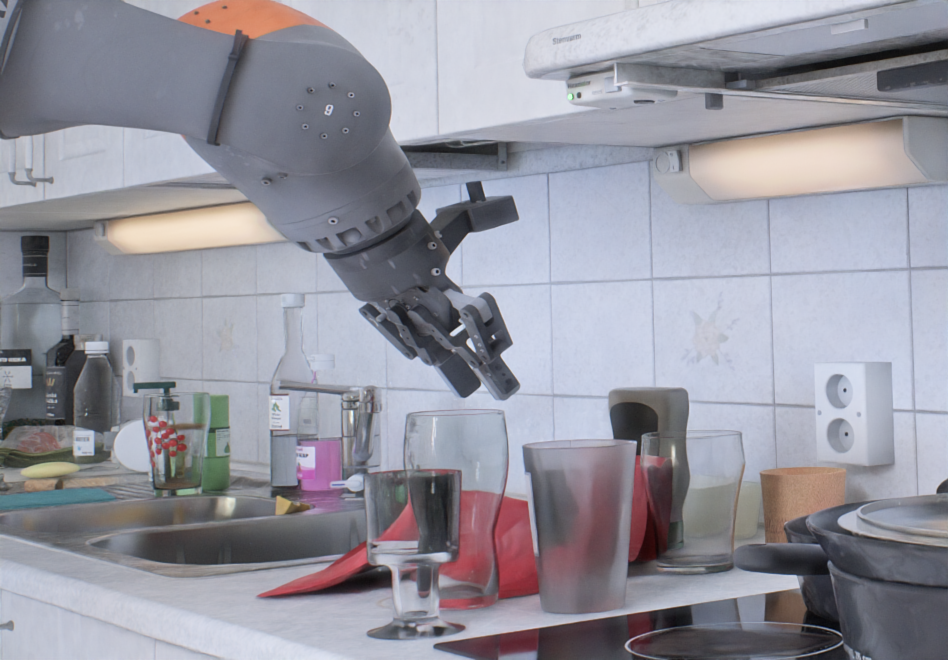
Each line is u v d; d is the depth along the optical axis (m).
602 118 1.617
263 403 2.787
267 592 1.487
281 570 1.643
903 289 1.740
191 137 1.185
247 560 2.018
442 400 2.383
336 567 1.499
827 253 1.822
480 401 2.312
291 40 1.175
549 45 1.283
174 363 3.047
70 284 3.426
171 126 1.119
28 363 3.276
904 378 1.736
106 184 2.384
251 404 2.819
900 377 1.740
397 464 2.469
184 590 1.536
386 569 1.638
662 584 1.516
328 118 1.155
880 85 1.224
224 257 2.906
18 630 1.789
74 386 3.175
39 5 1.082
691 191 1.894
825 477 1.678
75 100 1.096
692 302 1.986
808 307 1.842
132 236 3.000
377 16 1.835
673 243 2.014
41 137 2.577
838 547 0.967
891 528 0.968
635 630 1.283
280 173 1.183
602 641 1.243
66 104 1.097
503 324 1.291
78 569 1.677
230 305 2.885
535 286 2.222
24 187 2.627
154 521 2.278
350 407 2.239
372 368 2.528
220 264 2.916
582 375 2.141
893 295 1.750
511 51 1.651
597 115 1.590
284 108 1.137
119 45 1.097
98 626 1.628
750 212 1.915
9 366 3.278
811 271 1.841
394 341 1.352
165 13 2.248
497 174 2.308
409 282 1.265
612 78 1.282
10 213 2.862
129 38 1.100
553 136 1.776
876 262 1.769
